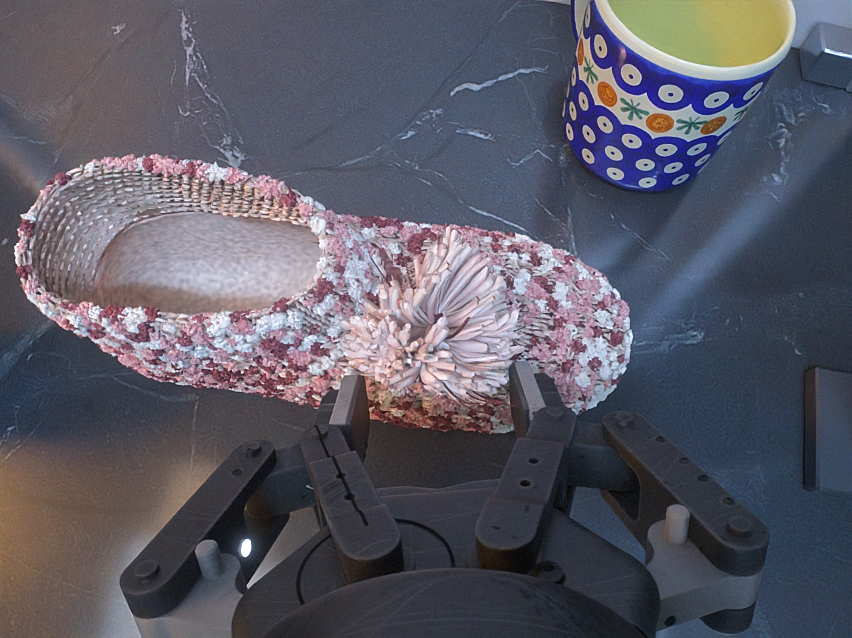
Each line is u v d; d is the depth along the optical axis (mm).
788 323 289
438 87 343
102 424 273
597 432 163
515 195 316
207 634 112
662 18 298
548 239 306
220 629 110
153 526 256
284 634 77
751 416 272
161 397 277
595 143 292
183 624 112
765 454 265
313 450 157
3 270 303
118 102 343
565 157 325
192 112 339
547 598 76
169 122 337
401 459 267
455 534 123
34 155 330
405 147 328
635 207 313
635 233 308
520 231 308
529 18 364
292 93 343
